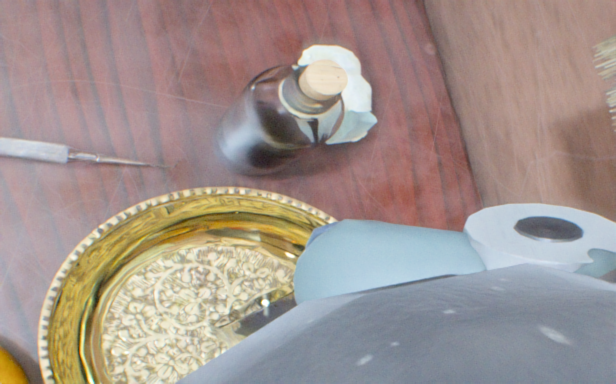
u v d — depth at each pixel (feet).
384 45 1.239
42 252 1.018
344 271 0.360
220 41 1.126
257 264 1.139
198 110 1.111
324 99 0.872
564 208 0.404
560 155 1.121
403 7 1.255
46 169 1.021
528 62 1.116
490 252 0.354
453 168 1.285
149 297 1.072
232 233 1.113
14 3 1.001
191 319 1.096
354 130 1.126
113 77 1.060
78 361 1.009
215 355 1.109
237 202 1.059
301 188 1.175
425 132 1.265
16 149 0.977
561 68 1.057
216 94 1.122
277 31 1.163
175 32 1.097
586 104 1.038
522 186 1.227
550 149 1.137
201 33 1.114
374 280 0.358
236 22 1.136
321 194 1.188
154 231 1.049
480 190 1.337
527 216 0.390
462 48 1.250
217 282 1.113
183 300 1.092
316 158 1.186
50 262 1.022
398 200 1.242
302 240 1.135
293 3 1.175
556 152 1.127
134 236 1.030
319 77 0.841
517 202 1.252
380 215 1.228
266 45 1.156
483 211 0.394
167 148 1.092
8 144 0.973
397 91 1.246
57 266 1.026
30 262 1.011
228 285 1.120
